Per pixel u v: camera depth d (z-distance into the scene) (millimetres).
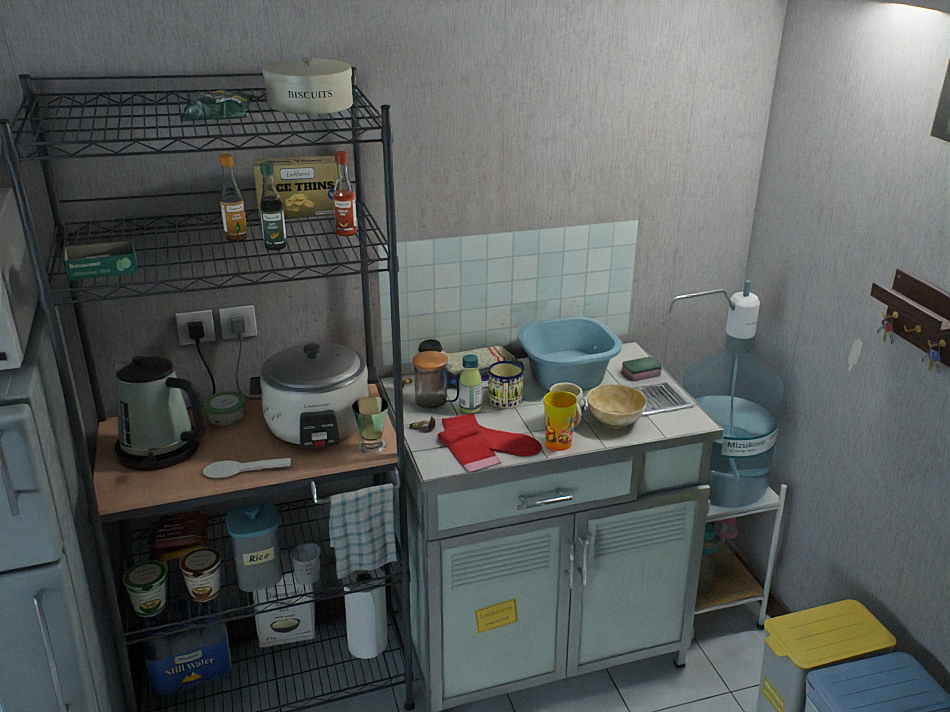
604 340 2600
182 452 2227
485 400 2486
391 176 1938
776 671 2349
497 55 2320
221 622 2290
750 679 2737
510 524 2311
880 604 2463
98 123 2109
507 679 2541
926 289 2135
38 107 1951
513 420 2400
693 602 2636
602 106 2466
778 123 2602
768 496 2722
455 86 2320
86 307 2273
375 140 1896
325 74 1934
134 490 2120
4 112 2047
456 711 2613
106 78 2047
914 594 2336
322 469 2197
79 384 2349
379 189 2371
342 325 2501
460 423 2369
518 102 2388
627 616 2586
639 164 2575
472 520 2262
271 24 2130
